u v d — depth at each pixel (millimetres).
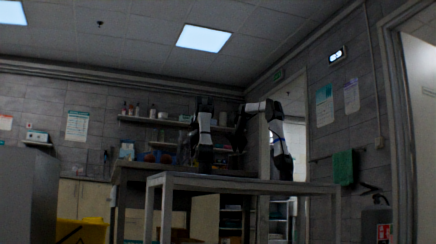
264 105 1949
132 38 4155
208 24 3811
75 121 4679
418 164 2385
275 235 6054
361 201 2745
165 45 4325
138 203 2081
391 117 2528
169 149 5028
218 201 4456
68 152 4551
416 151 2406
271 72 4675
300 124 7139
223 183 1438
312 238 3332
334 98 3311
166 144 4834
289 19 3634
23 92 4518
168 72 5161
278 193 1874
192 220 4288
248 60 4674
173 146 4953
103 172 4598
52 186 2172
